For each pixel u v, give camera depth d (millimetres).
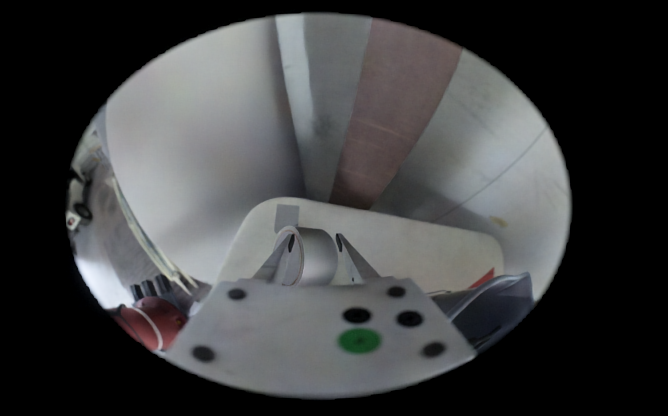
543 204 279
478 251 406
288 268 210
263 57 306
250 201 747
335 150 785
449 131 401
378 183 445
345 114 571
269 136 606
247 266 362
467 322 185
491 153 353
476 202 540
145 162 288
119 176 236
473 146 384
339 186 556
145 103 183
